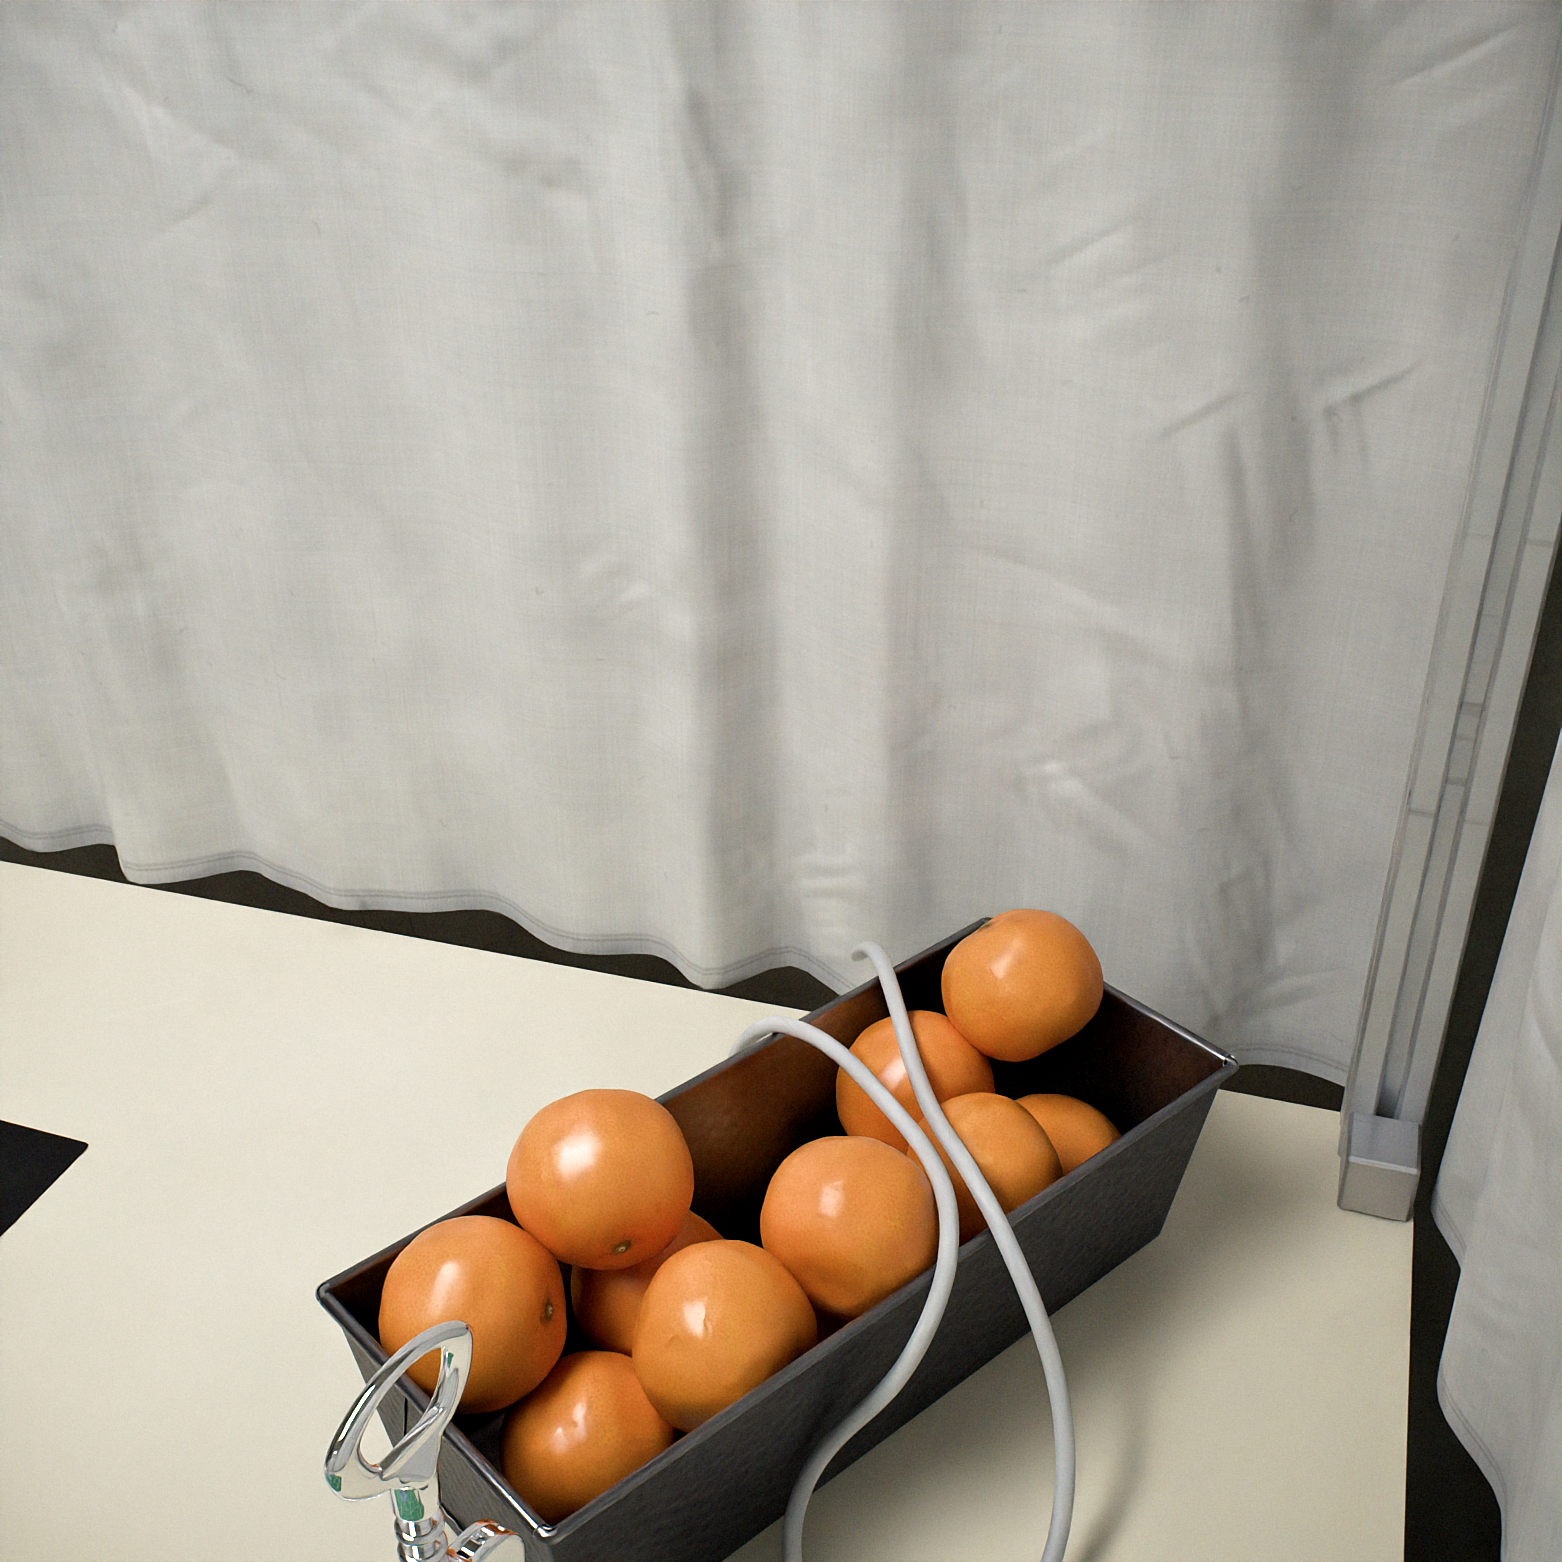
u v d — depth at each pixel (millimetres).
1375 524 692
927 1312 593
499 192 717
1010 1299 662
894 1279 597
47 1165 772
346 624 848
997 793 791
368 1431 657
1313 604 715
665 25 666
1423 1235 1315
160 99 745
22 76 761
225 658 886
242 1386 674
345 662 858
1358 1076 748
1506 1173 598
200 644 892
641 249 712
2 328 810
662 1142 602
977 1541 618
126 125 759
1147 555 711
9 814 969
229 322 782
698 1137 687
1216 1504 630
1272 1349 686
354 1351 604
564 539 786
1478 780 672
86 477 843
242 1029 847
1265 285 653
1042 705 764
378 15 708
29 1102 806
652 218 702
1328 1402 666
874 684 769
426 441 798
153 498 855
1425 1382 1379
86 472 842
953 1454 647
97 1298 711
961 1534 620
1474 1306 629
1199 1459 645
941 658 765
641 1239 603
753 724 814
